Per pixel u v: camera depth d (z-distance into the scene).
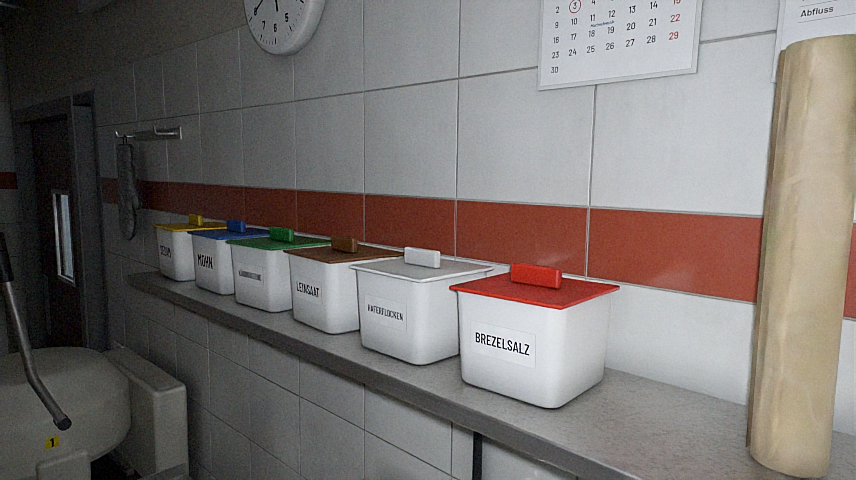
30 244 3.051
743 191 0.659
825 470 0.518
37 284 3.091
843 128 0.476
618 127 0.758
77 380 1.665
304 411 1.376
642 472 0.519
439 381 0.731
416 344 0.779
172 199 1.839
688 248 0.707
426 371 0.766
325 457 1.325
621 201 0.763
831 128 0.478
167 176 1.853
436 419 1.050
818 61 0.478
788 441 0.516
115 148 2.179
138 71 1.949
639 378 0.753
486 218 0.928
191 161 1.714
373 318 0.836
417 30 1.005
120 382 1.794
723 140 0.670
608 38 0.754
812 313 0.497
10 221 3.438
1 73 3.349
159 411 1.738
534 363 0.648
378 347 0.836
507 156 0.889
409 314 0.779
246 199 1.495
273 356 1.461
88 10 2.175
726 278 0.679
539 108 0.841
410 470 1.115
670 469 0.526
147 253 2.035
